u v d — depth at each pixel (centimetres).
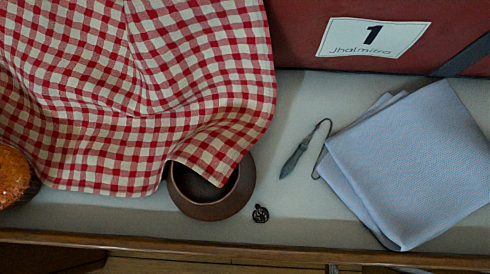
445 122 38.8
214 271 120.3
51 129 41.2
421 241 35.0
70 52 37.8
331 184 37.8
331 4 28.0
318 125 40.3
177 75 34.1
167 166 37.6
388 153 39.0
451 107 40.1
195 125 40.6
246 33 30.9
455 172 37.3
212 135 33.6
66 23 36.9
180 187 38.0
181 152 32.2
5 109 39.9
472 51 34.6
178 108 40.0
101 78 38.6
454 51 35.1
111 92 38.2
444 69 39.4
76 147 39.9
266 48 31.7
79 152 39.3
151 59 32.1
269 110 36.7
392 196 37.5
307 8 28.6
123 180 39.0
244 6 27.5
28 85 37.8
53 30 37.3
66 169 39.6
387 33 31.4
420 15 29.0
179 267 120.9
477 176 36.4
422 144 38.5
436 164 37.9
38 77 37.1
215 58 34.0
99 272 120.9
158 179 37.6
